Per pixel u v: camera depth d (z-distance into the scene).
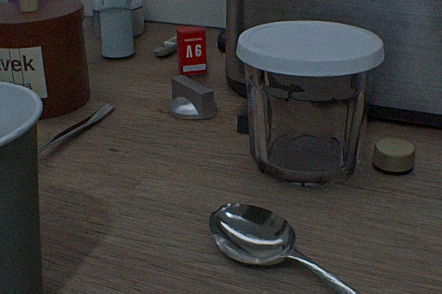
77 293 0.323
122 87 0.599
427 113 0.492
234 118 0.527
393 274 0.334
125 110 0.547
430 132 0.498
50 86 0.522
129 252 0.356
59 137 0.474
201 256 0.352
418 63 0.479
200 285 0.329
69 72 0.530
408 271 0.335
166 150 0.474
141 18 0.755
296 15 0.503
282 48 0.394
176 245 0.362
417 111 0.494
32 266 0.283
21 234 0.267
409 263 0.342
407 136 0.491
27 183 0.263
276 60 0.375
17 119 0.295
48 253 0.355
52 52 0.512
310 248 0.358
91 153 0.471
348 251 0.354
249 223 0.368
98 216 0.391
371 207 0.396
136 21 0.746
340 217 0.387
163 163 0.455
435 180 0.426
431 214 0.387
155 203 0.405
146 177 0.437
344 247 0.358
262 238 0.360
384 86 0.497
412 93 0.490
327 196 0.410
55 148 0.480
